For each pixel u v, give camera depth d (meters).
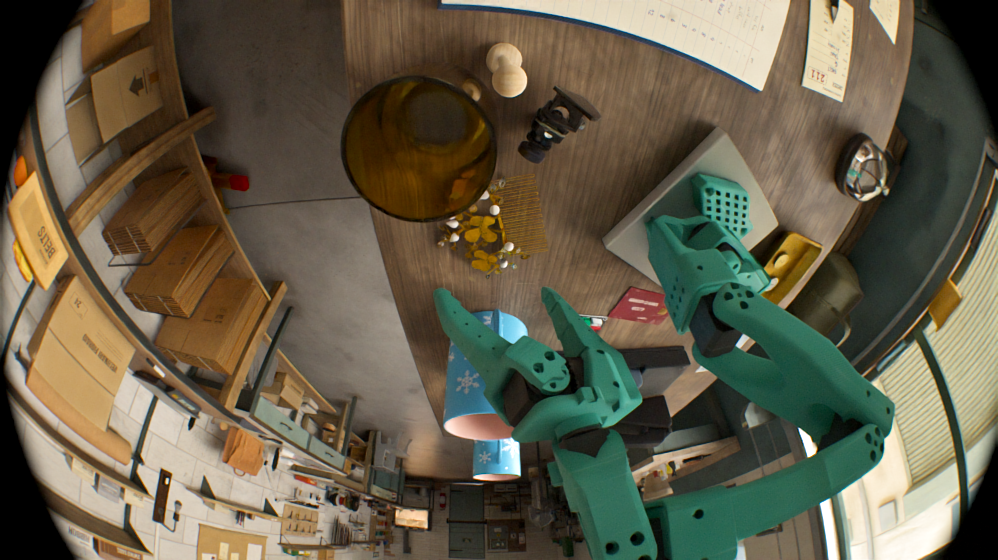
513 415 0.143
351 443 3.259
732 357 0.161
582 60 0.166
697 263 0.164
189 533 0.786
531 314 0.355
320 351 2.112
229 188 1.009
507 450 0.545
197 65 0.609
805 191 0.226
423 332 0.375
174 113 0.608
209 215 0.987
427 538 5.830
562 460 0.114
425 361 0.427
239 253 1.168
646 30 0.139
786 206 0.243
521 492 6.908
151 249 0.645
